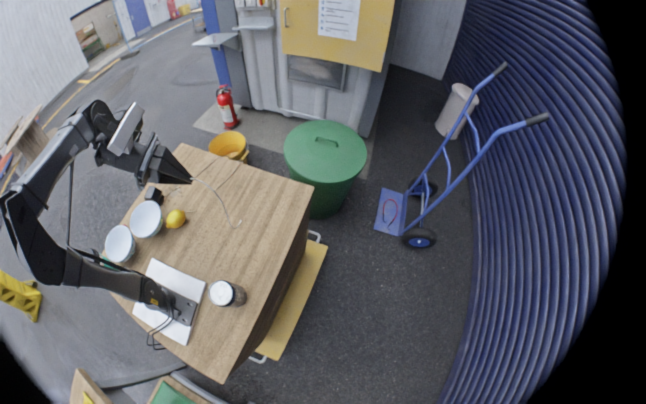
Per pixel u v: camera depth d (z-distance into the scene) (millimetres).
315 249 1185
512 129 438
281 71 1660
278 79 1772
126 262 464
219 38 1439
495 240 925
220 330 374
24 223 84
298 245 751
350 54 1004
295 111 1984
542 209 536
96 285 186
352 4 787
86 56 6362
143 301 289
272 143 1929
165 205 598
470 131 1724
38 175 122
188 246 515
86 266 179
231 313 405
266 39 1500
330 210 1328
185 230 546
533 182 670
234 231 547
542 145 610
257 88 1914
